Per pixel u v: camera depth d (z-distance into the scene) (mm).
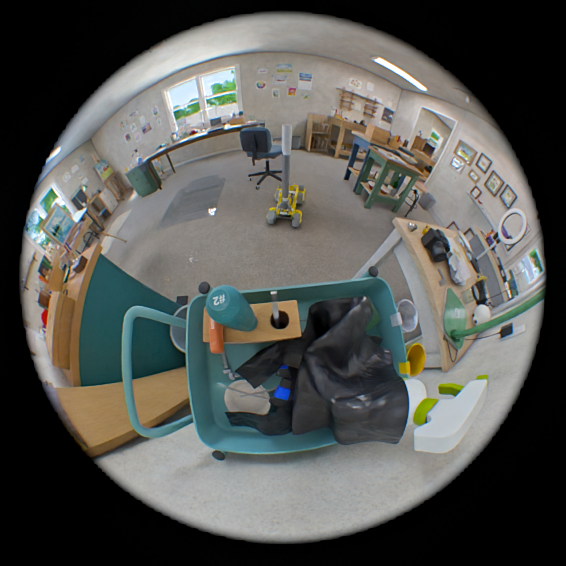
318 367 174
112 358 258
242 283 1122
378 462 67
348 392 132
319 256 1239
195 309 251
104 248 1360
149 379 349
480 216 683
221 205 1551
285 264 1199
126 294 420
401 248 483
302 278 1147
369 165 1286
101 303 269
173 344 718
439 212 1563
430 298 322
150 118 1007
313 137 2187
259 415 179
